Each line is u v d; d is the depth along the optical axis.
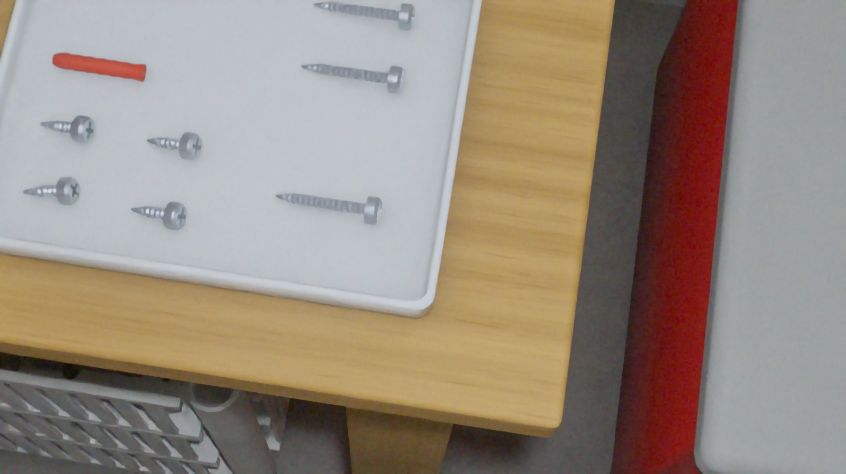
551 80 0.488
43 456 1.061
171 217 0.456
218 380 0.463
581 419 1.081
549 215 0.473
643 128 1.153
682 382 0.827
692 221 0.879
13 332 0.456
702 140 0.889
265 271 0.461
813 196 0.779
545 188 0.476
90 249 0.461
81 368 0.855
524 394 0.455
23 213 0.464
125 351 0.456
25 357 0.873
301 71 0.482
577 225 0.472
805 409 0.744
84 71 0.476
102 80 0.479
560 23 0.494
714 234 0.815
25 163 0.469
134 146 0.472
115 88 0.478
